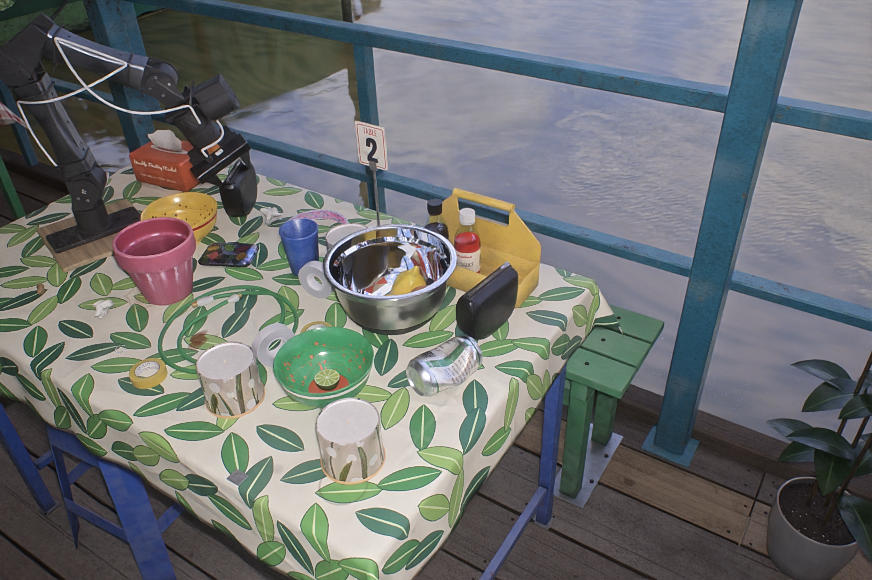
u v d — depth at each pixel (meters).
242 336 1.287
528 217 1.971
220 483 1.040
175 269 1.321
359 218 1.600
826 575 1.619
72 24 6.855
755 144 1.423
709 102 1.525
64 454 2.054
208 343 1.275
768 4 1.284
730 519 1.806
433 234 1.303
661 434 1.959
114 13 2.397
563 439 2.034
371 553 0.929
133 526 1.619
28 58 1.314
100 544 1.813
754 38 1.325
